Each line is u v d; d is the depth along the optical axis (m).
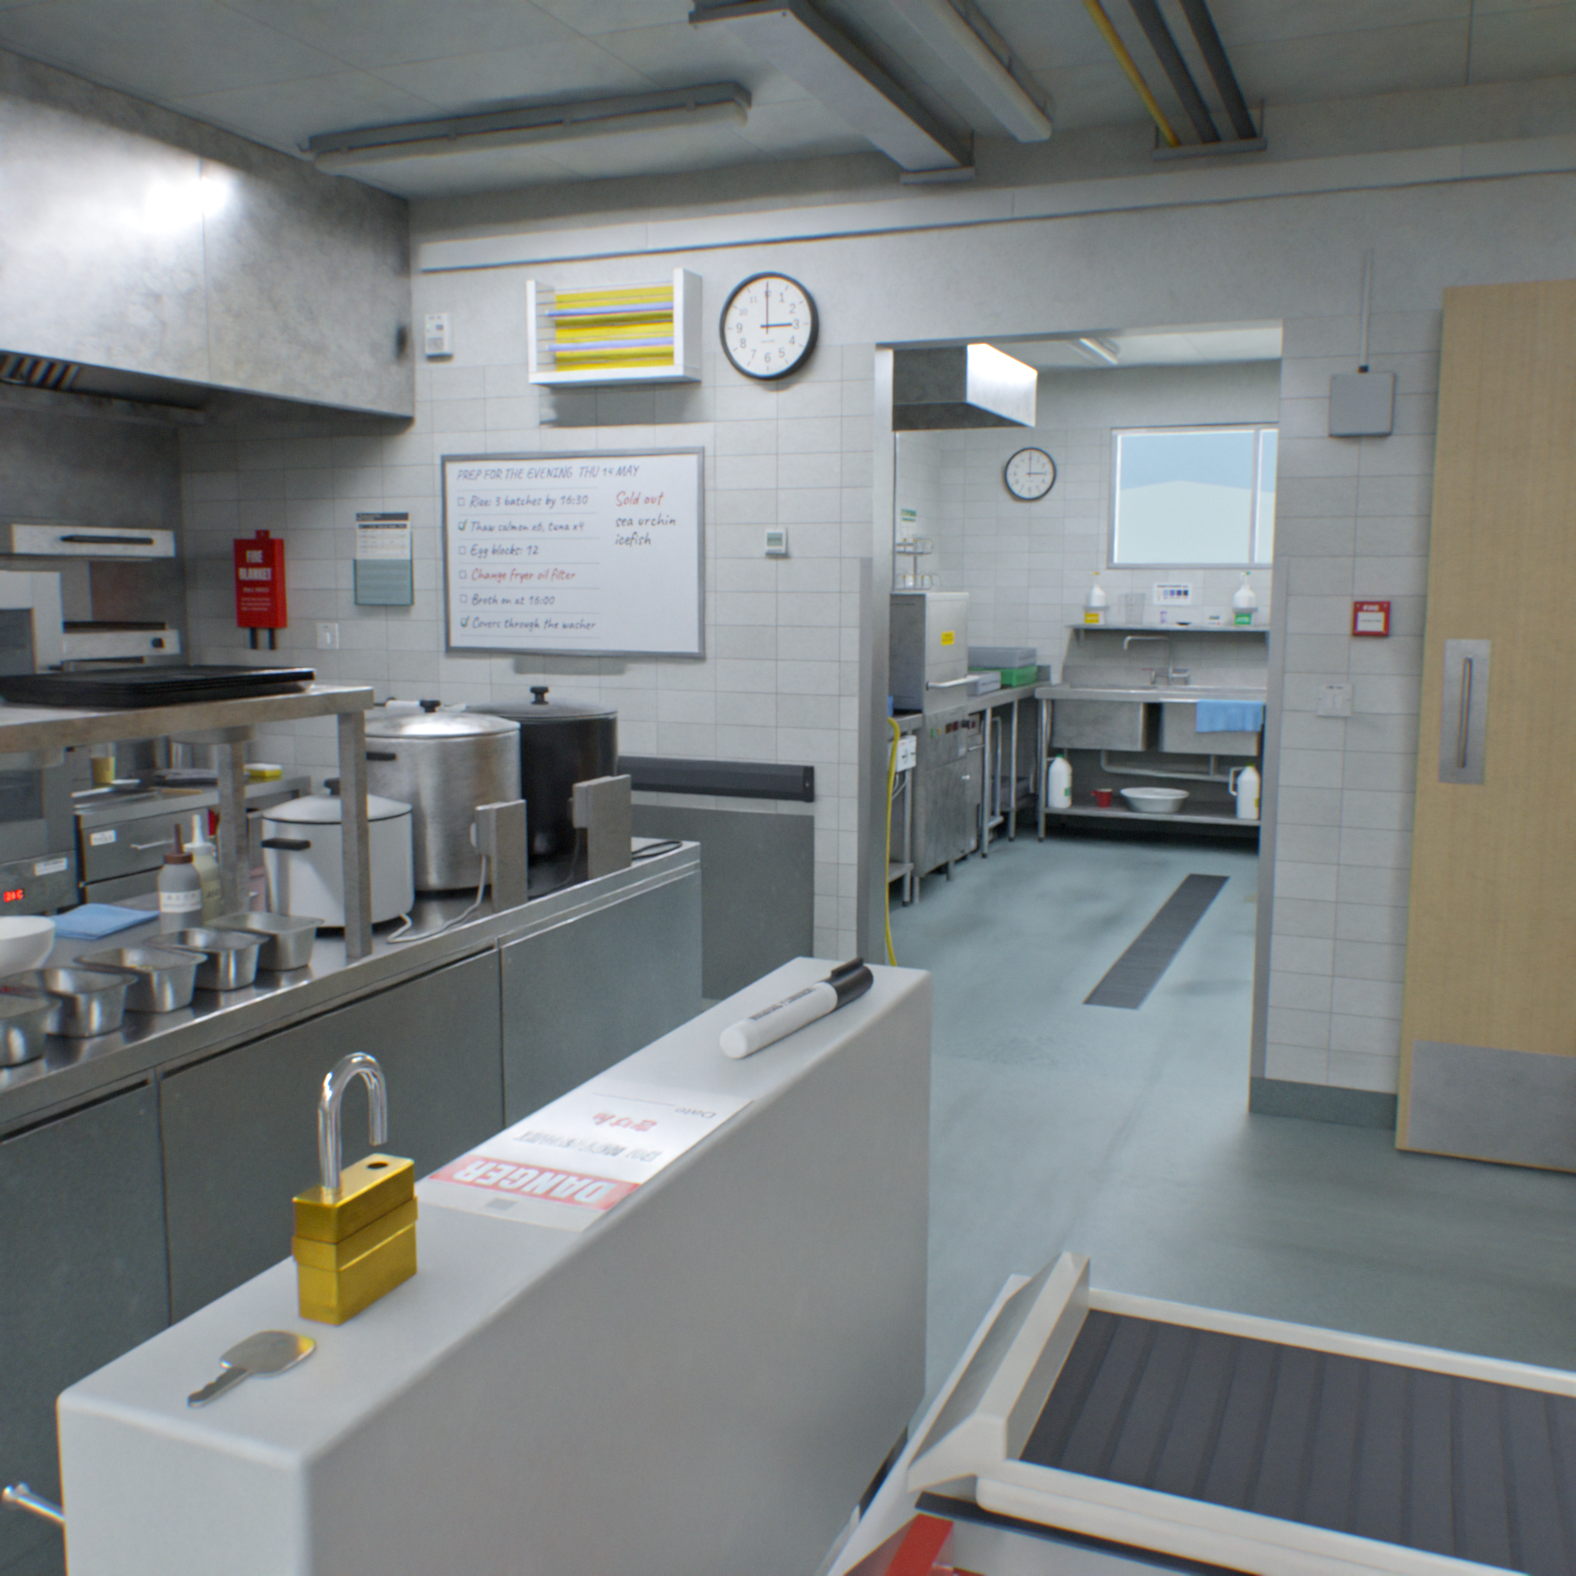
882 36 3.400
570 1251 0.513
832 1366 0.758
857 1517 0.997
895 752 4.721
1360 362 3.865
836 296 4.395
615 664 4.811
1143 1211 3.554
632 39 3.424
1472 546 3.687
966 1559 0.649
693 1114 0.639
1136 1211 3.554
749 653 4.632
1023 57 3.534
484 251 4.767
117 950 2.190
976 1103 4.285
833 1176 0.744
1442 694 3.752
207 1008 2.123
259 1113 2.179
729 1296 0.635
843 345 4.404
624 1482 0.556
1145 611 8.832
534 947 2.838
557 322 4.728
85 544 4.492
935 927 6.458
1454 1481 0.650
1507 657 3.687
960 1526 0.672
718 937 4.785
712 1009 0.799
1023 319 4.201
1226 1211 3.555
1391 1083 4.073
